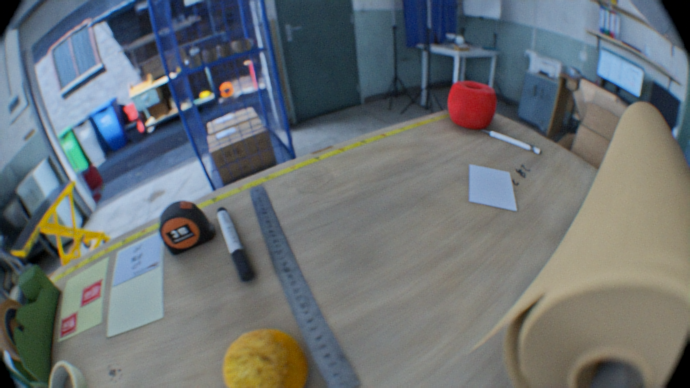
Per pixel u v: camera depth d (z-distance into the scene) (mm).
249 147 1503
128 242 324
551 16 1576
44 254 1353
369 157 435
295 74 2322
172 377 169
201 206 377
